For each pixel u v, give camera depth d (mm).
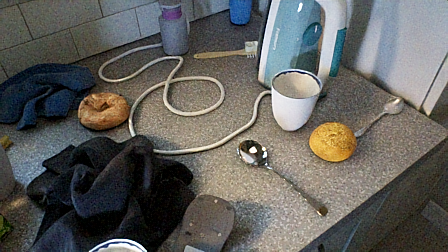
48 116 611
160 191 484
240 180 525
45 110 623
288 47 600
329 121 612
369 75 714
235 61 753
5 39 651
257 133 595
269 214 482
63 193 456
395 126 600
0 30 637
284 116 553
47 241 415
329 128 549
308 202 488
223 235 424
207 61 755
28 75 704
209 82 702
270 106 645
